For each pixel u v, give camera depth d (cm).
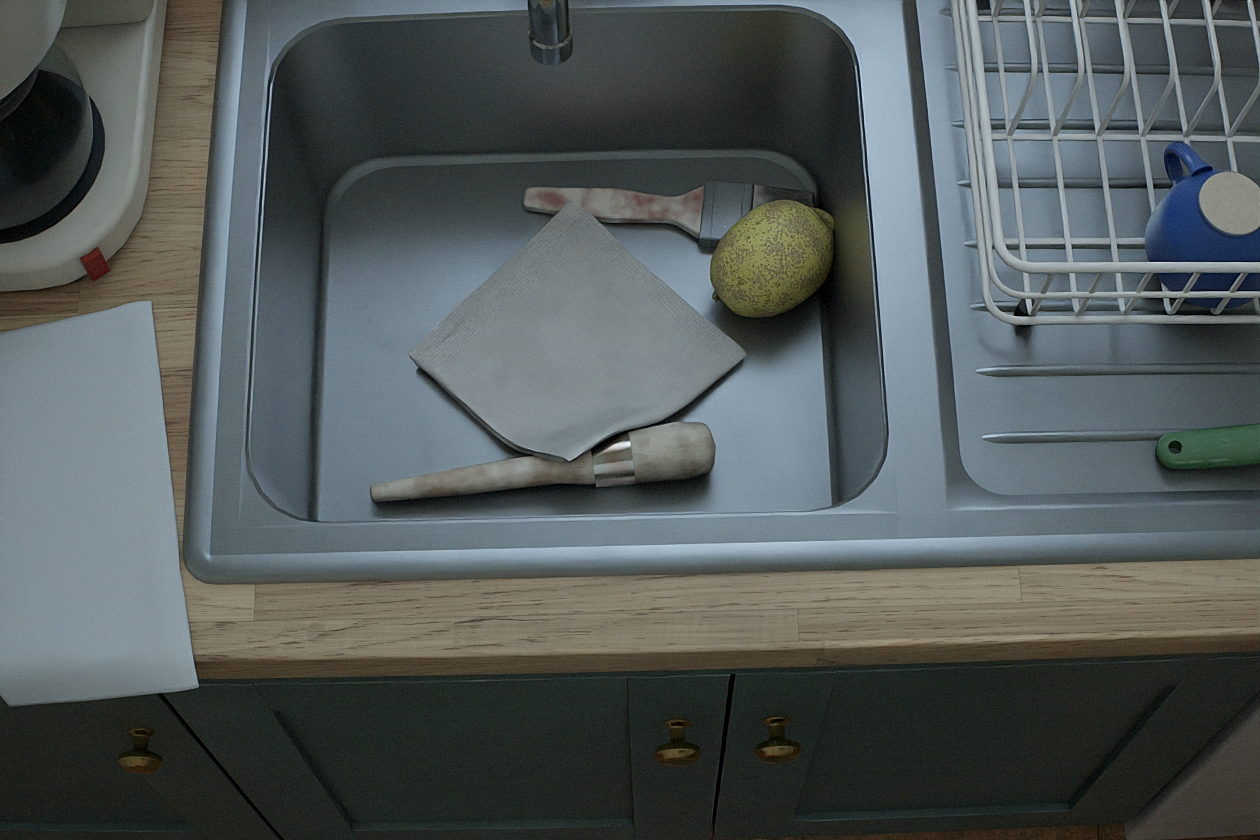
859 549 125.7
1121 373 130.4
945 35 139.3
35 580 125.5
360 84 146.1
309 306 147.5
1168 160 131.0
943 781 179.0
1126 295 124.7
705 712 151.9
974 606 124.9
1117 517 126.5
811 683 145.4
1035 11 136.8
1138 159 135.9
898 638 124.2
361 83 146.0
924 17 139.8
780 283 144.5
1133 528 126.3
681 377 147.7
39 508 127.1
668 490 145.7
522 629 124.6
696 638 124.3
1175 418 129.4
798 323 150.1
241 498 127.3
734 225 146.4
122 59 134.1
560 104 149.2
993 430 129.2
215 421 129.1
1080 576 125.5
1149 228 130.1
